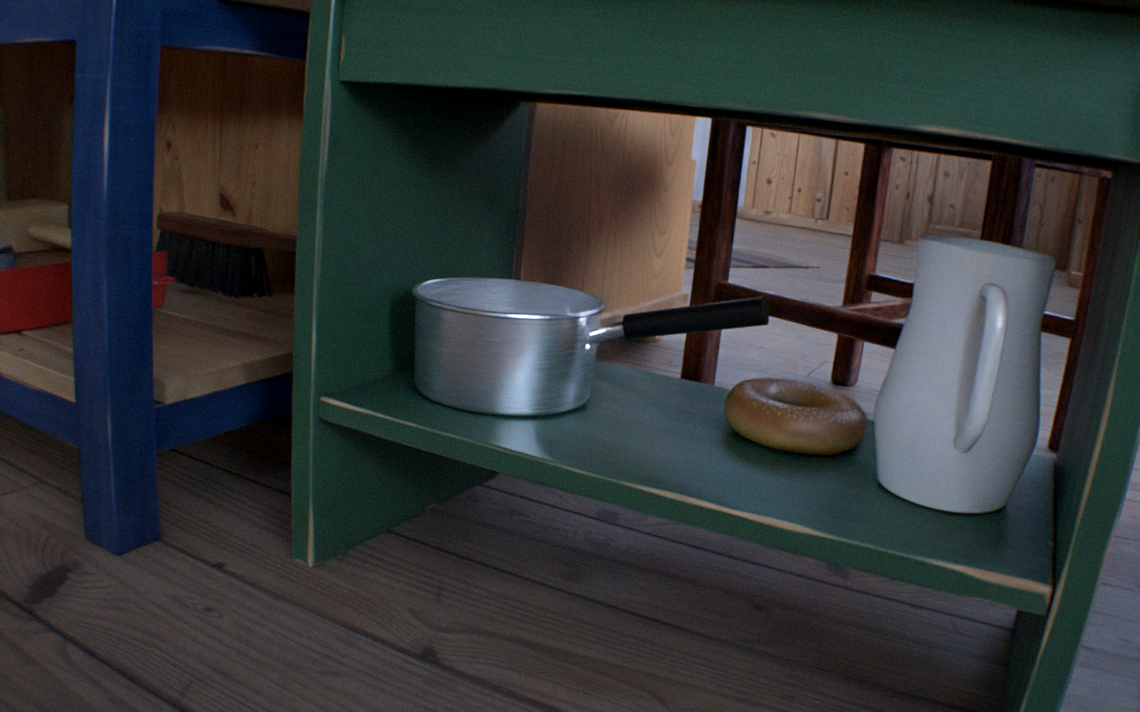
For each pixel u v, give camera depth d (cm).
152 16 60.6
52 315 80.0
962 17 43.8
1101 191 109.9
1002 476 54.2
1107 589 76.9
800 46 47.8
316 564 70.0
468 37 56.8
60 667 52.1
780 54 48.4
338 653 58.9
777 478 59.3
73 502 74.9
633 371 82.6
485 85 56.8
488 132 79.7
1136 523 93.5
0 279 74.2
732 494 55.9
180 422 71.7
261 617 61.9
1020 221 85.7
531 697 56.6
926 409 54.4
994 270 51.9
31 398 70.4
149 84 61.8
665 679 60.0
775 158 429.4
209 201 116.9
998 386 52.9
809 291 235.2
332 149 63.1
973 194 393.3
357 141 65.2
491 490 89.1
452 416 65.4
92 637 56.0
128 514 67.4
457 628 63.8
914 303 56.8
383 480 76.0
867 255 136.9
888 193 408.4
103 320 62.7
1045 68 42.4
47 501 74.3
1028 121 43.2
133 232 63.4
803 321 105.1
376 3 59.5
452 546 76.5
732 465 61.0
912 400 55.2
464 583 70.4
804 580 76.0
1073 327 114.7
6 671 50.5
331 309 66.4
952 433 53.5
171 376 70.1
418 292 68.3
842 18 46.5
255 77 109.6
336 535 71.7
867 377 149.4
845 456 64.8
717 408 73.7
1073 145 42.4
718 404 74.8
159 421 69.7
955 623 69.9
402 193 71.0
